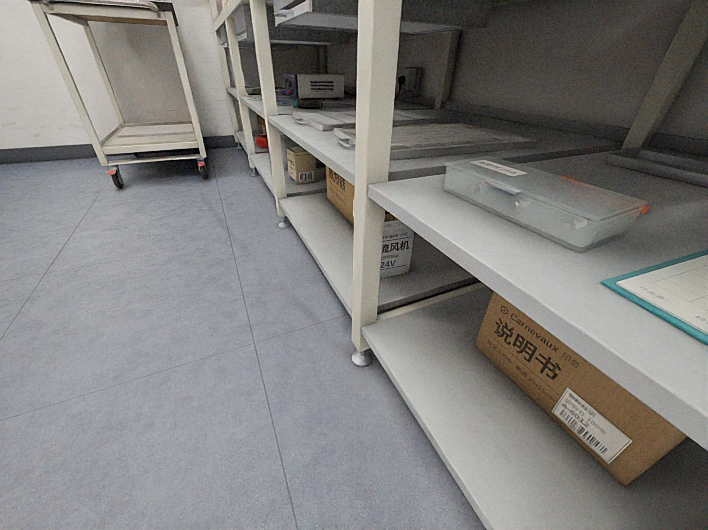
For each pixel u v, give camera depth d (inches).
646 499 14.73
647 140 28.12
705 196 17.02
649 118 27.24
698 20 23.46
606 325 8.22
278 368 26.67
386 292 27.86
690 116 26.31
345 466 20.25
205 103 88.11
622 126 30.73
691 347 7.62
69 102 76.18
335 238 36.38
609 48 30.34
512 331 19.14
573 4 32.29
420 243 35.74
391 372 20.63
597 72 31.66
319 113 39.14
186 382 25.33
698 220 14.21
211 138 92.95
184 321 31.28
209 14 78.86
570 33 33.11
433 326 24.31
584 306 8.86
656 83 26.34
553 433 17.33
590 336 7.92
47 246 43.28
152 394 24.36
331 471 19.98
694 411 6.29
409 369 20.81
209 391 24.67
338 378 25.93
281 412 23.30
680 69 24.89
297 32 45.34
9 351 27.66
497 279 10.35
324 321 31.67
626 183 18.73
